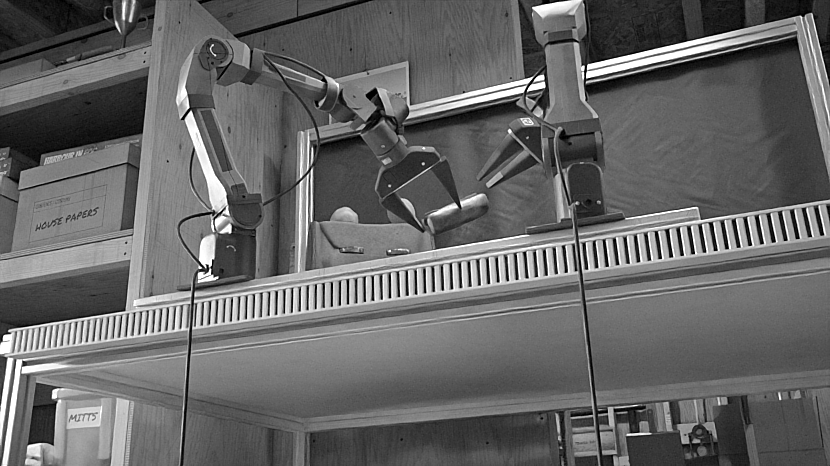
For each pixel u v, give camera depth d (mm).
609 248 979
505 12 2504
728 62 2097
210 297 1239
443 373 1628
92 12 3149
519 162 1630
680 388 1831
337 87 1492
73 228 2102
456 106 2300
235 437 2157
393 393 1835
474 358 1499
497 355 1481
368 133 1518
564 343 1406
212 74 1346
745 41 2039
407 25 2629
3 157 2355
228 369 1518
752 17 3344
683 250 948
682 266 968
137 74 2181
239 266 1269
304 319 1139
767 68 2049
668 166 2066
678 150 2074
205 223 2184
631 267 964
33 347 1279
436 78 2521
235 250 1276
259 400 1863
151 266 1945
